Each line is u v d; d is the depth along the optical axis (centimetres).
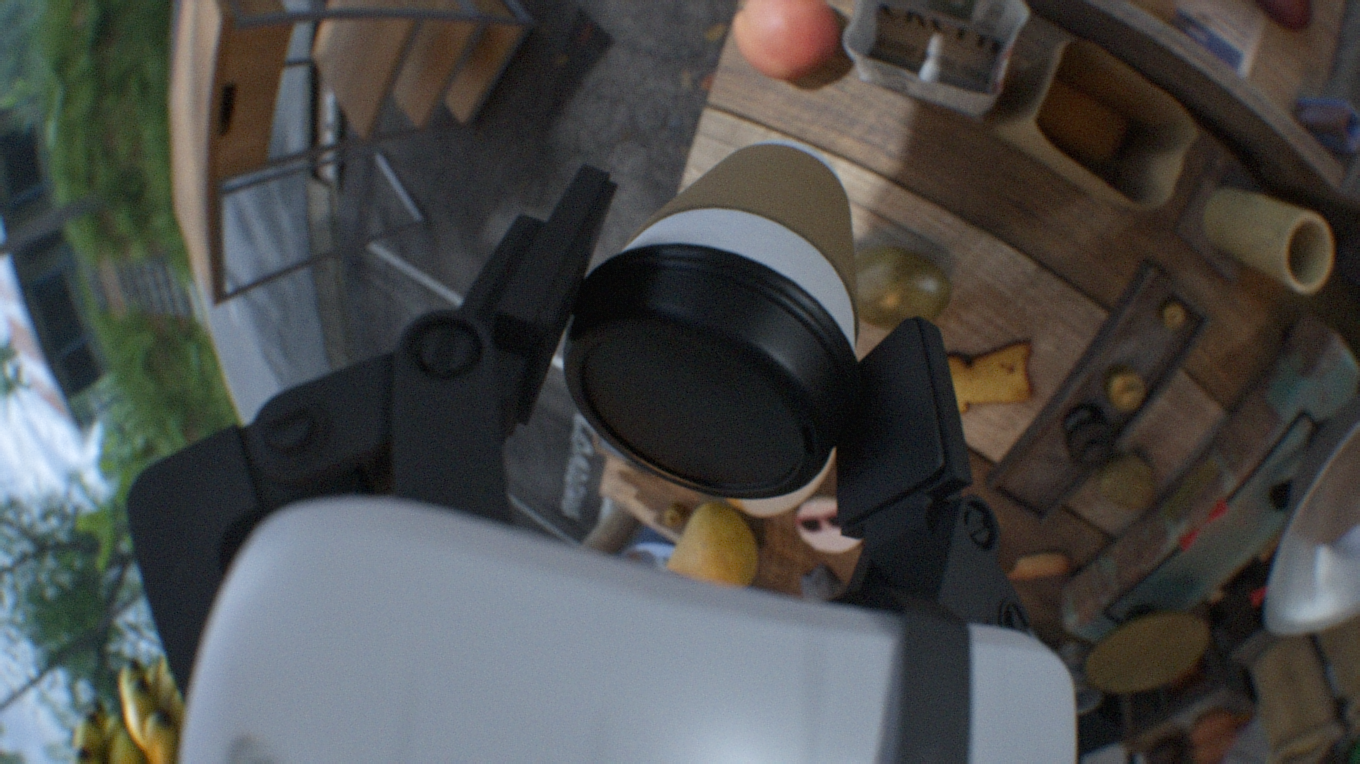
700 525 56.6
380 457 5.1
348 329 254.6
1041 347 37.4
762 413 9.0
